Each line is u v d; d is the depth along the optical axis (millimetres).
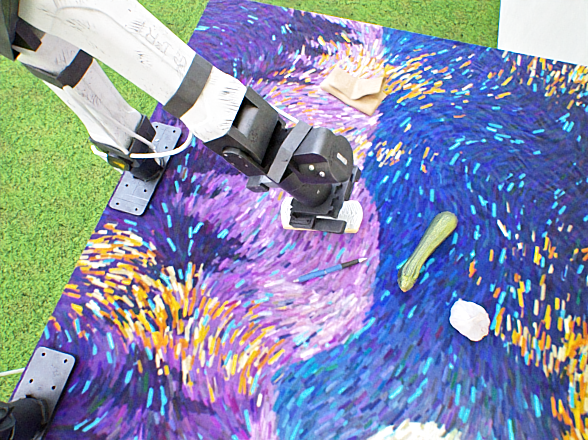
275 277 551
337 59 710
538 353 507
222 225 583
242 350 512
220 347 514
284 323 525
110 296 543
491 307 531
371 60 708
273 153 375
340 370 501
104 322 529
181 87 288
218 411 484
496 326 521
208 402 488
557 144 633
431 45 721
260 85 688
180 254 566
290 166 364
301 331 521
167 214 591
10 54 278
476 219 582
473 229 576
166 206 596
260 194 603
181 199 601
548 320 523
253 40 731
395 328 521
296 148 351
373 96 654
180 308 535
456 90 679
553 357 505
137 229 582
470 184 606
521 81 685
